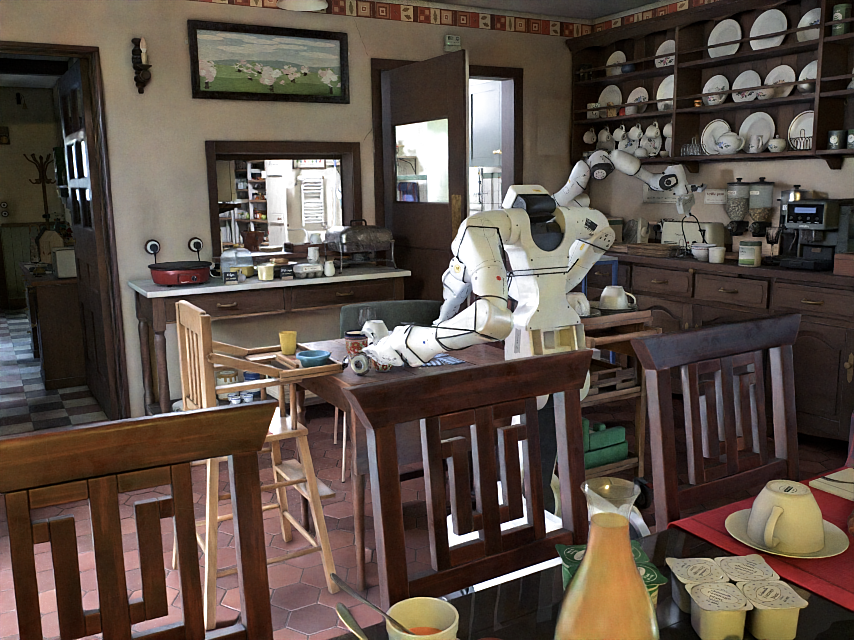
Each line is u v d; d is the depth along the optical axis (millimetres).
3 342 7085
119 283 4321
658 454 1583
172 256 4442
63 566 1020
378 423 1213
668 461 1580
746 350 1703
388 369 2599
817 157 4268
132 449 1061
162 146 4331
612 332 3270
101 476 1044
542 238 2181
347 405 2544
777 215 4422
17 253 9060
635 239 5216
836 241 3883
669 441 1580
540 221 2190
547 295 2184
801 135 4322
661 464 1579
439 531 1284
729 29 4662
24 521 998
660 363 1564
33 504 1003
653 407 1581
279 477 2931
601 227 2288
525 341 2160
